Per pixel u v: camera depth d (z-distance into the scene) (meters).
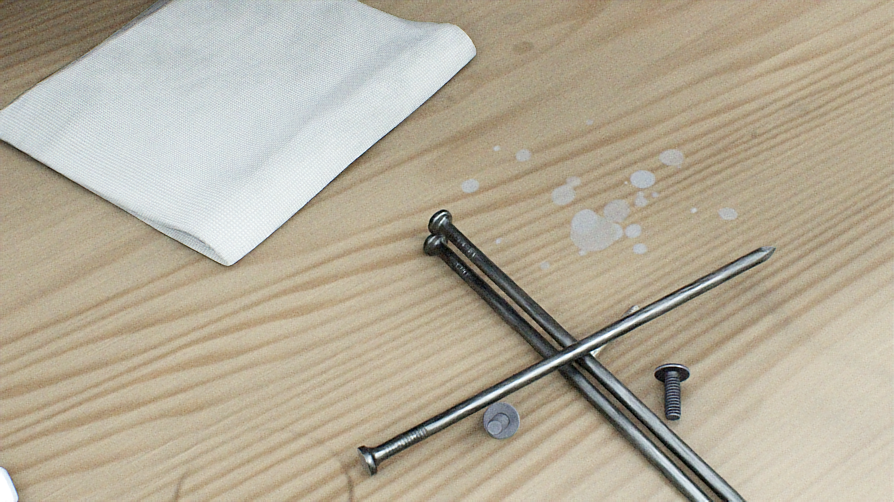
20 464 0.601
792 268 0.671
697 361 0.634
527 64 0.774
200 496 0.589
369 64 0.760
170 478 0.595
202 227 0.677
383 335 0.646
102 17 0.807
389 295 0.663
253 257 0.680
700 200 0.702
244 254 0.677
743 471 0.594
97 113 0.741
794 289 0.662
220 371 0.634
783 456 0.599
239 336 0.647
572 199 0.704
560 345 0.628
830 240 0.682
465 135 0.736
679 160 0.721
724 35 0.789
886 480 0.590
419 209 0.700
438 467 0.597
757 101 0.751
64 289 0.668
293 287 0.667
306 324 0.651
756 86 0.759
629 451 0.601
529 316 0.653
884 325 0.646
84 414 0.618
